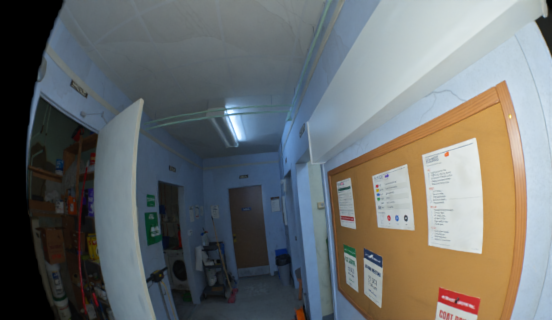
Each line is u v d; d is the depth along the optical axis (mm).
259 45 1171
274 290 3117
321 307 2040
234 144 2984
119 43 519
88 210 687
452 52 191
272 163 4276
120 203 585
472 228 233
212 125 2310
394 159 503
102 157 618
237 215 3960
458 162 276
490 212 190
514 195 133
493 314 123
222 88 1578
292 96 2008
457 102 269
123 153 621
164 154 1983
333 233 1031
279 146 3926
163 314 1239
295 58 1392
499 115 159
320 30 1016
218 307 2381
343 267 917
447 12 197
